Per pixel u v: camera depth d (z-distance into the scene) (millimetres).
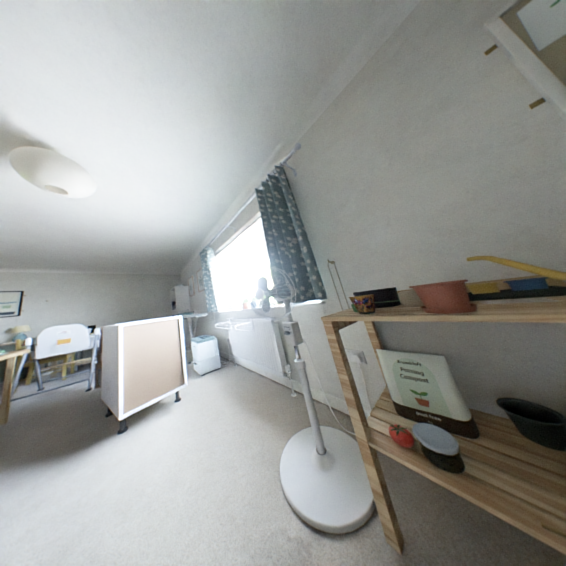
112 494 633
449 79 578
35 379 2287
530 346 470
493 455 381
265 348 1328
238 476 638
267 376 1448
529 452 377
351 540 436
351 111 842
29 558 483
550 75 427
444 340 604
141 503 589
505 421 463
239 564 420
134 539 495
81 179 1051
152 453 800
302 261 1023
